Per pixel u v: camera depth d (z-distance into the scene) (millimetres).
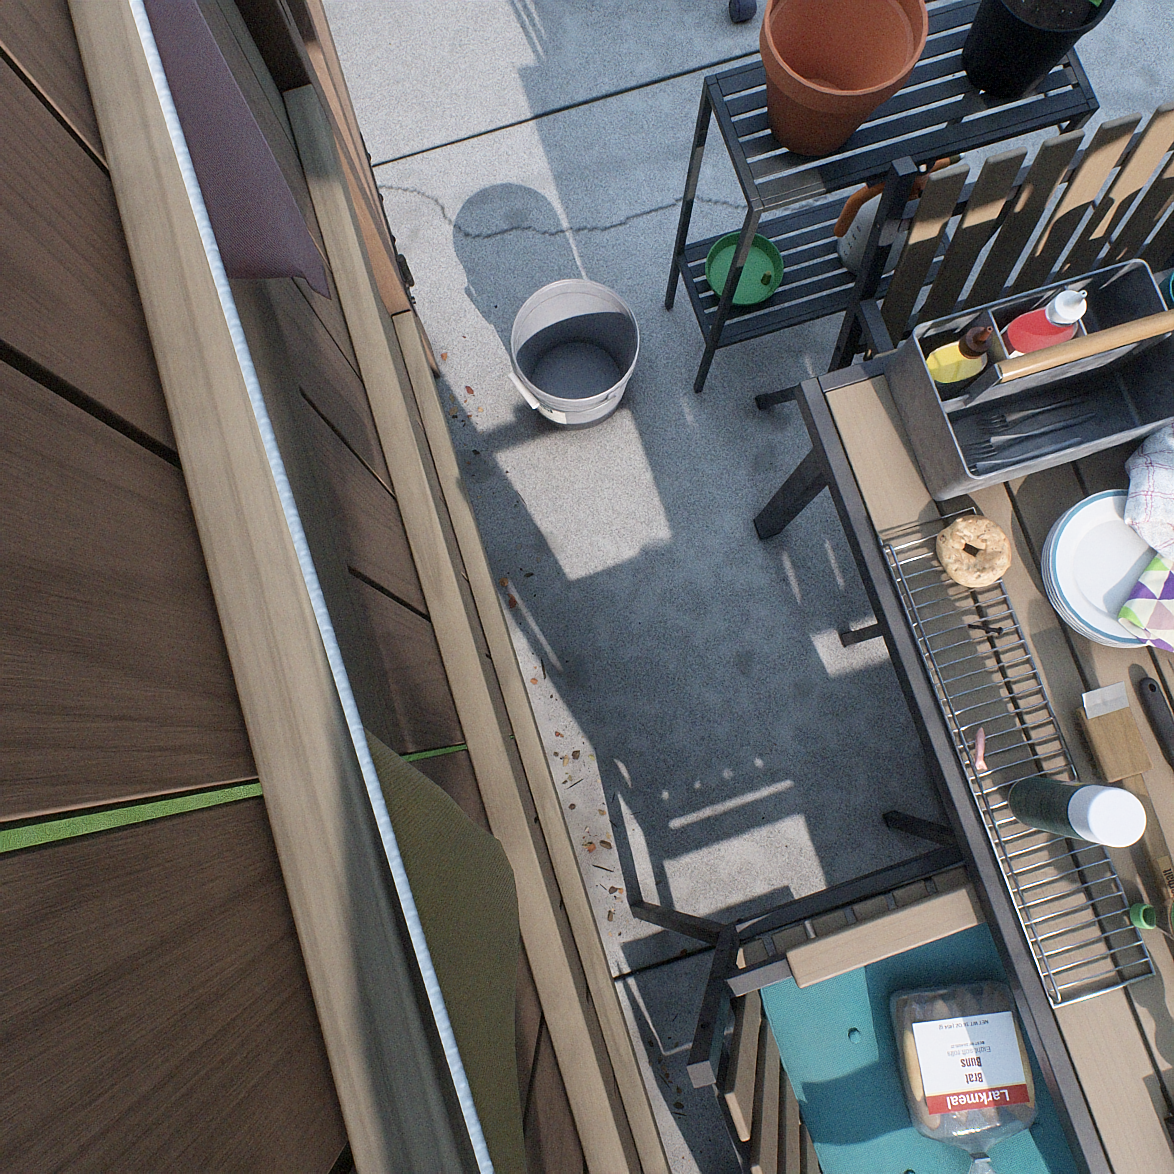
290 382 454
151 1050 235
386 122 2101
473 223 2058
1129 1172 1077
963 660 1164
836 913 1403
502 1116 278
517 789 943
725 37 2115
